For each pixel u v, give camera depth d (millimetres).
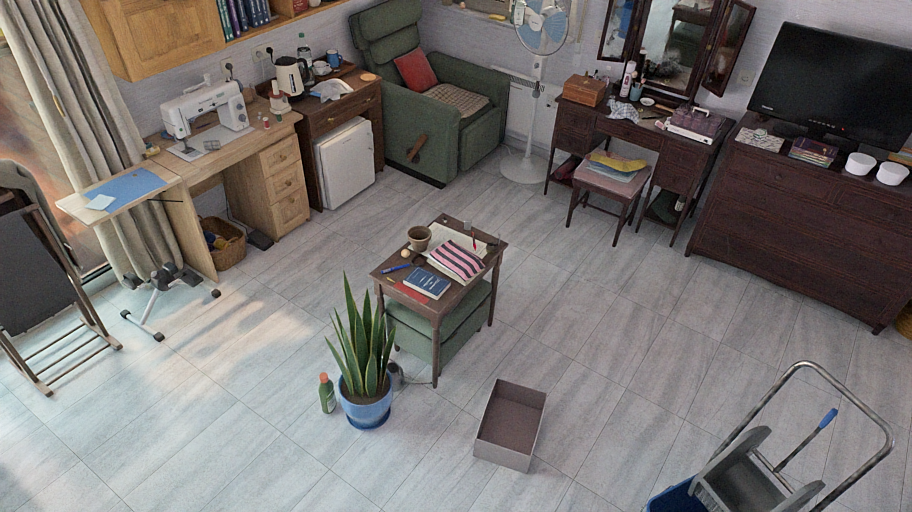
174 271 3076
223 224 3536
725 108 3504
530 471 2576
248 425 2691
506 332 3166
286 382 2873
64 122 2629
